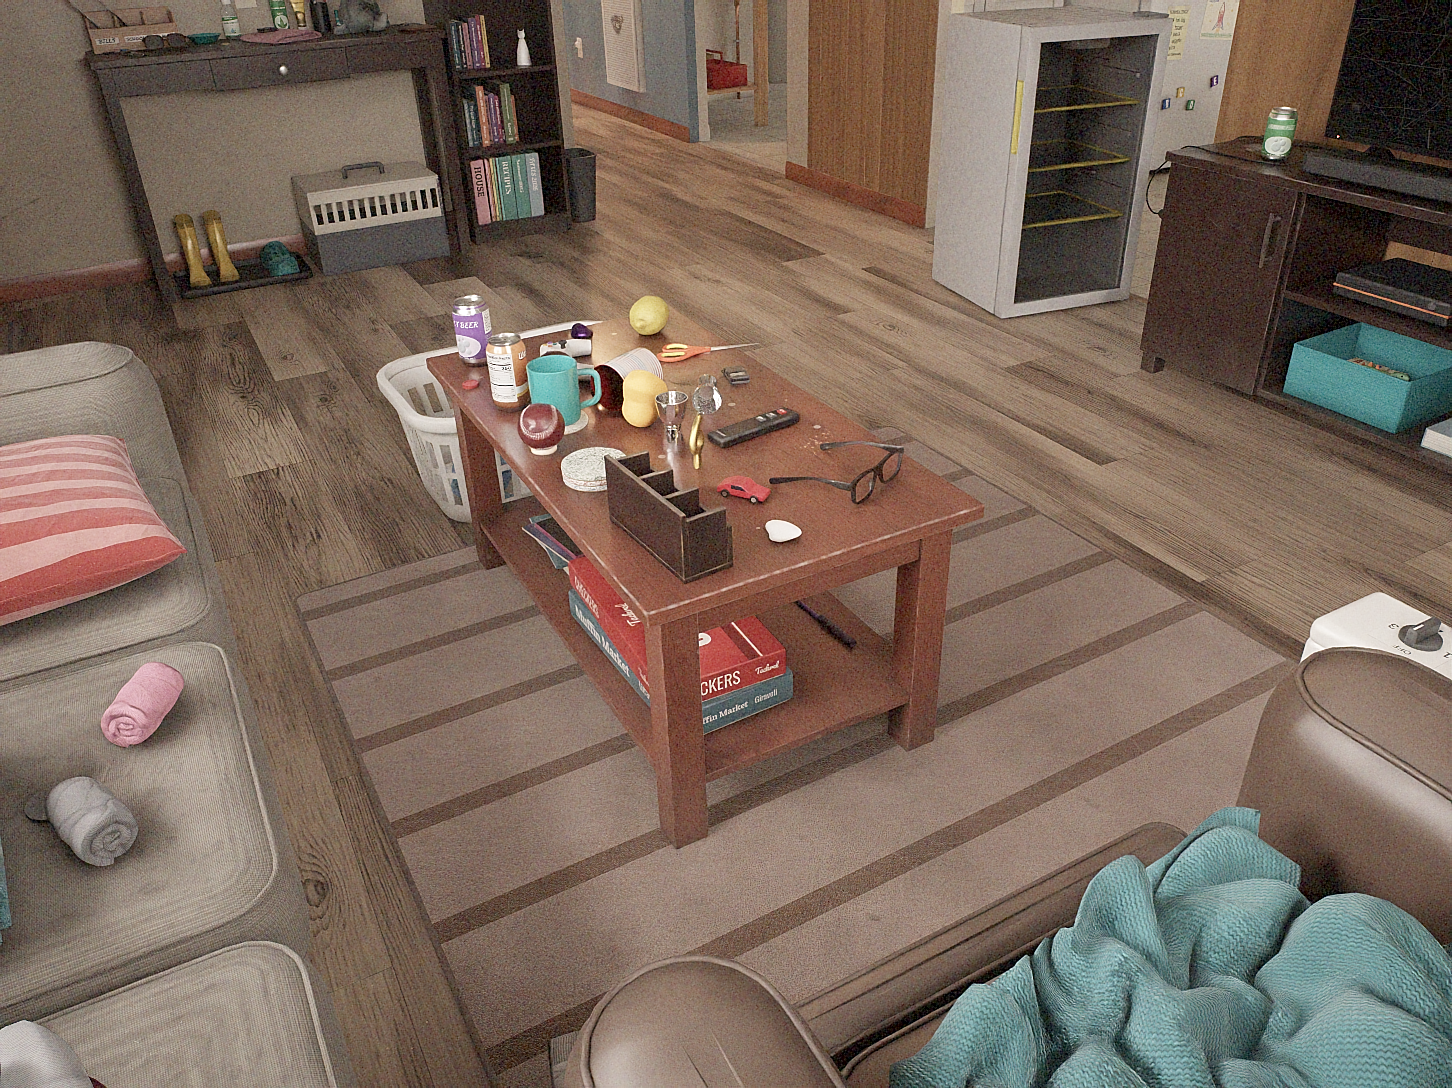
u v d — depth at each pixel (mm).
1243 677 1908
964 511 1540
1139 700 1863
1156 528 2358
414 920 1510
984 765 1738
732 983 689
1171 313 2943
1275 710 959
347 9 3855
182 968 935
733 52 7088
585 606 1849
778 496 1590
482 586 2225
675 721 1488
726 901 1519
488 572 2271
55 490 1405
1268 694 1867
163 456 1794
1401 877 861
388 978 1429
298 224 4299
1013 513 2422
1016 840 1601
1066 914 966
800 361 3232
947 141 3551
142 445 1750
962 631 2048
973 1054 720
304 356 3381
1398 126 2507
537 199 4436
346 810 1695
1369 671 924
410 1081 1304
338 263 4086
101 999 910
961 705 1866
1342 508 2410
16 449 1517
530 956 1449
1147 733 1791
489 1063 1316
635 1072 635
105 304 3882
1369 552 2252
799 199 4883
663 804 1597
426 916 1509
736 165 5509
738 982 693
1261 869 878
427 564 2304
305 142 4183
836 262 4061
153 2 3759
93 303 3896
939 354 3251
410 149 4378
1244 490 2491
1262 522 2367
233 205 4158
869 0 4344
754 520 1532
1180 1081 705
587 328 2155
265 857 1039
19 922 968
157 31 3682
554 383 1748
